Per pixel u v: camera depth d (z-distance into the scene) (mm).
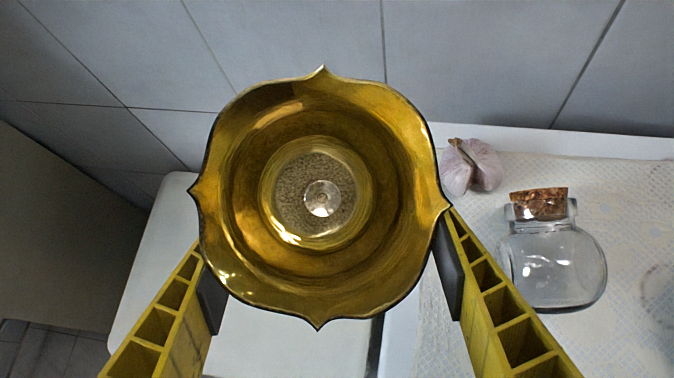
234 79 532
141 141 750
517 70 437
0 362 1161
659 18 351
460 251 109
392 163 134
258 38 455
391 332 364
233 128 115
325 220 150
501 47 412
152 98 607
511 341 91
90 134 756
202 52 492
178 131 690
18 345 1213
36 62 565
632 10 349
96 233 976
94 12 456
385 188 142
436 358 351
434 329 360
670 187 381
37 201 814
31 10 468
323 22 419
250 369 648
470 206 398
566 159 403
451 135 430
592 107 471
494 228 387
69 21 476
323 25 422
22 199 782
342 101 122
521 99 479
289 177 148
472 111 515
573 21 369
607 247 368
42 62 562
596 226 375
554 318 351
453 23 394
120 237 1058
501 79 454
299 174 148
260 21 431
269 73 509
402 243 127
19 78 611
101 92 612
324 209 119
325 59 470
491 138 423
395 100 115
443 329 359
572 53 403
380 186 145
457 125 434
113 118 685
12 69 591
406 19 398
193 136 698
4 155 739
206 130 671
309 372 636
